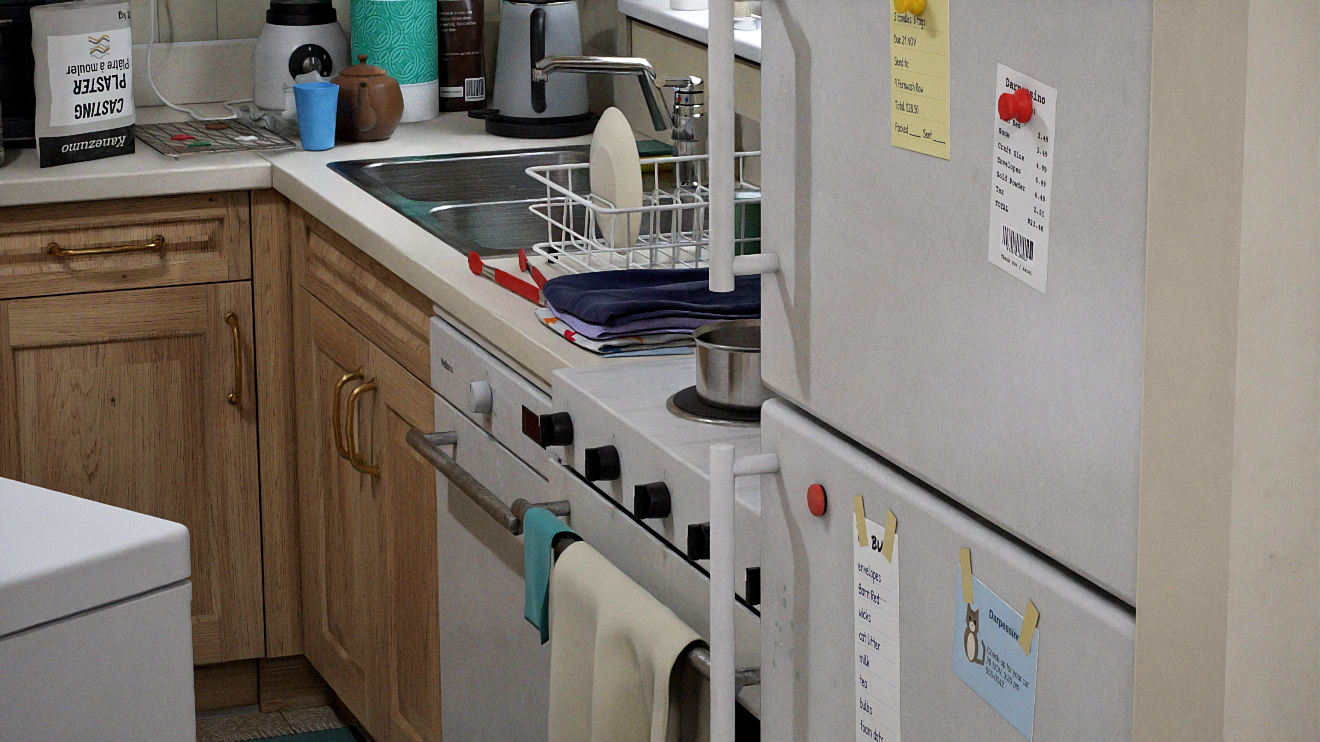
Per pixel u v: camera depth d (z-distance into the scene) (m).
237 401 5.144
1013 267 2.439
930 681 2.648
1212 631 2.125
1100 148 2.295
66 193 4.981
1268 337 2.071
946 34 2.513
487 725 4.254
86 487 5.121
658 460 3.441
